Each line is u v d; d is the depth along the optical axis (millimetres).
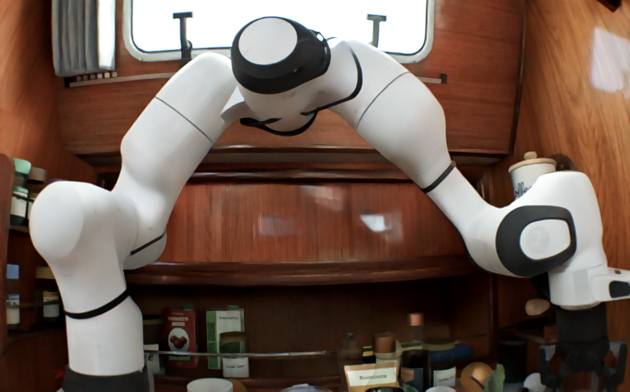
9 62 432
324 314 995
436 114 405
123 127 640
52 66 565
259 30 362
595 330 339
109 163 724
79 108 615
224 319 868
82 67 531
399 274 729
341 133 685
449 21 619
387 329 1001
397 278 727
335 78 417
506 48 644
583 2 437
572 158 529
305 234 759
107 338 376
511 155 717
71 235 329
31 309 474
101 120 629
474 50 643
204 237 739
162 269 689
